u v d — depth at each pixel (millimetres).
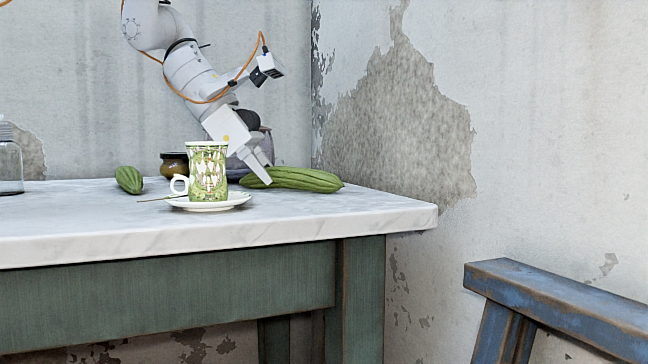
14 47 861
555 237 477
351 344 602
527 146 507
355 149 903
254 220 491
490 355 477
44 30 878
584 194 443
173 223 469
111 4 920
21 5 857
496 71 545
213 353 1083
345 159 947
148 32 697
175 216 508
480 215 583
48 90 892
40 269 469
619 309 375
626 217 403
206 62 734
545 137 484
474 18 575
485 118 567
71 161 922
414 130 712
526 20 499
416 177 712
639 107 388
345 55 926
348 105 923
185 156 877
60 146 912
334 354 625
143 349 1018
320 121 1063
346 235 535
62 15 888
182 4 975
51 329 479
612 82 410
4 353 462
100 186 785
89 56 915
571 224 458
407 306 751
